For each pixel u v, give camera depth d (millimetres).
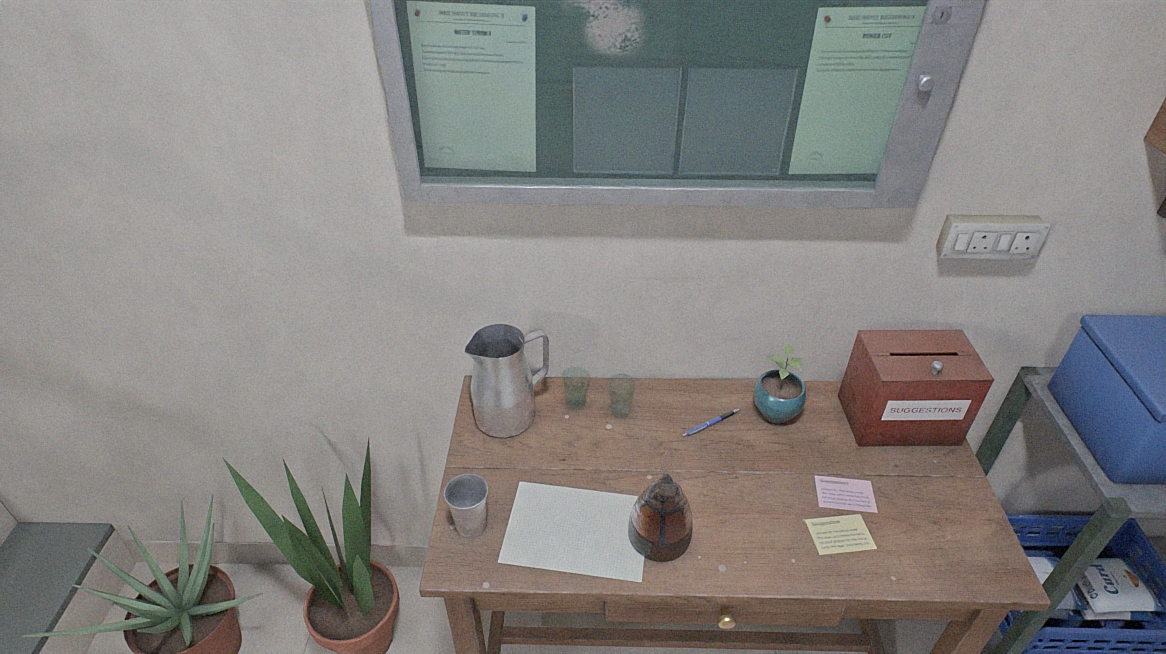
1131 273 1378
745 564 1205
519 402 1367
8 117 1225
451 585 1175
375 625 1734
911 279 1397
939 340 1373
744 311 1455
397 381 1598
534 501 1300
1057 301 1423
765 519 1273
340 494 1858
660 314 1464
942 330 1396
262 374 1593
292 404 1651
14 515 1942
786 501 1303
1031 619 1473
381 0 1033
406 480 1817
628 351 1529
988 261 1367
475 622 1293
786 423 1448
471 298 1448
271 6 1102
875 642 1724
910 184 1199
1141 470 1258
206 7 1105
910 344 1364
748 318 1466
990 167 1246
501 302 1453
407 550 2001
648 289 1425
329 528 1953
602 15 1043
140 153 1262
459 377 1587
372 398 1634
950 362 1326
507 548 1227
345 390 1619
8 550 1890
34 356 1572
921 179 1193
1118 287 1399
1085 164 1239
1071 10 1083
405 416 1669
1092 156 1229
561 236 1351
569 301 1448
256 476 1818
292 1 1096
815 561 1210
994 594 1166
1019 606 1162
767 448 1398
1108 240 1333
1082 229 1319
